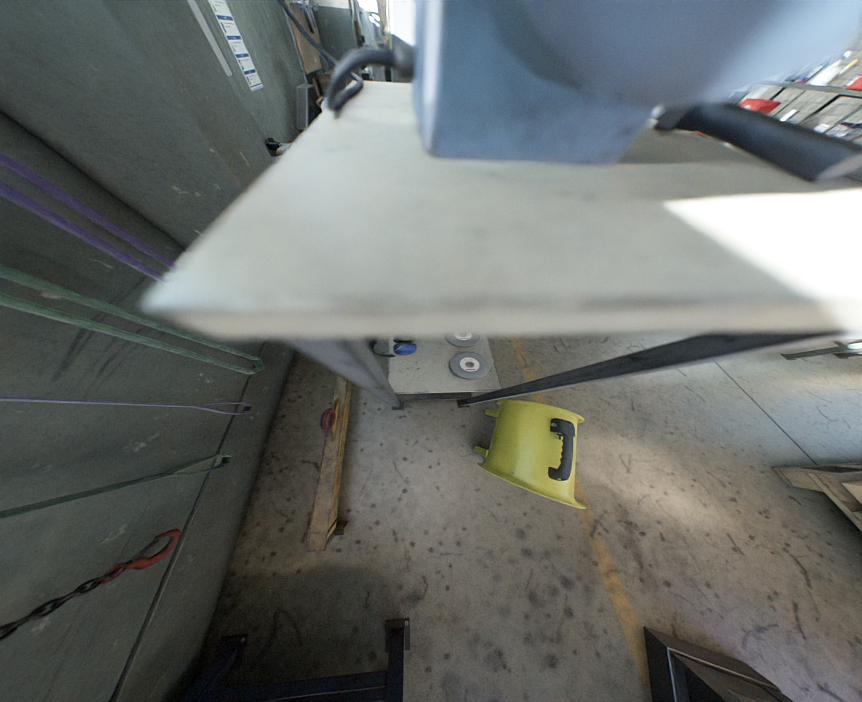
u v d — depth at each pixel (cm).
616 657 68.7
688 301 7.3
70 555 41.3
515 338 141.8
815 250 9.7
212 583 70.1
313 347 12.6
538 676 66.0
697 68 6.7
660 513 90.8
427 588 75.5
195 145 40.7
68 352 41.9
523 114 12.8
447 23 10.1
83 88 33.3
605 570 80.1
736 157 18.5
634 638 71.1
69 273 42.4
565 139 14.0
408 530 84.2
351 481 92.6
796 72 6.8
